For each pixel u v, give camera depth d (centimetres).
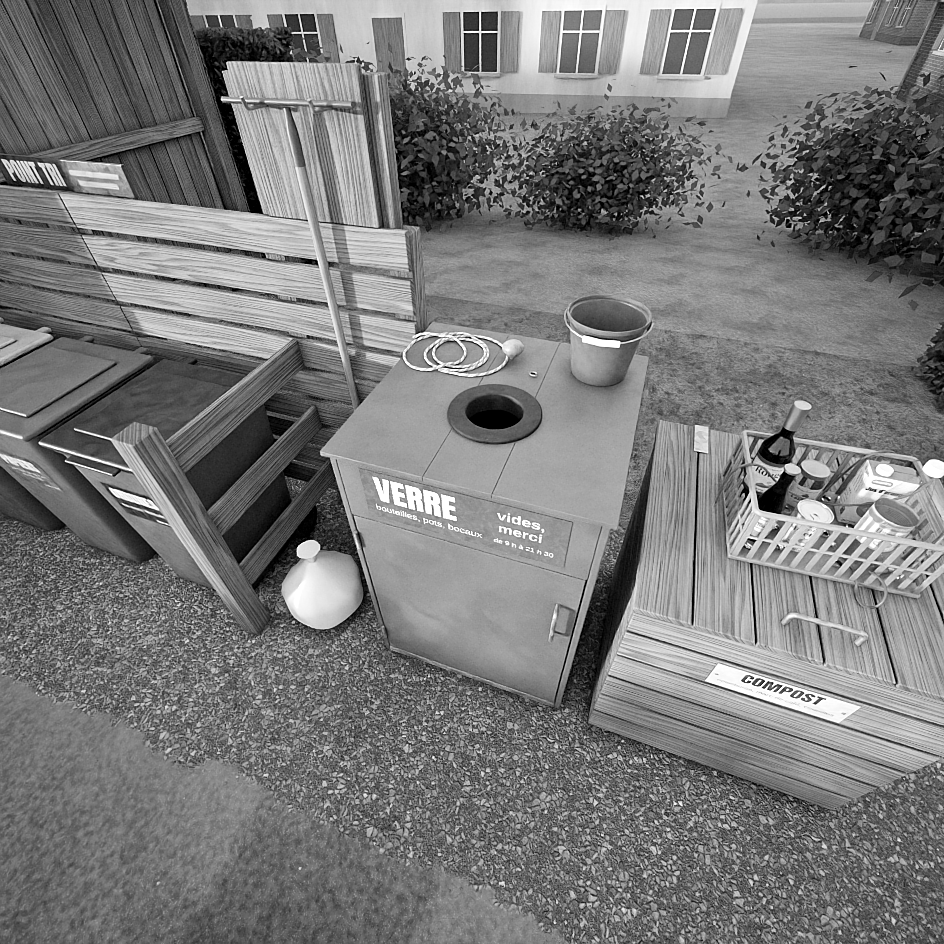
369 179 130.2
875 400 298.6
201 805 151.2
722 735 139.4
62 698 175.3
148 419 159.2
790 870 138.2
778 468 118.3
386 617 168.4
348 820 148.0
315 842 144.2
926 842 142.4
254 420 178.4
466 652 165.2
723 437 149.6
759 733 131.2
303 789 154.0
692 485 135.0
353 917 132.2
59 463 170.7
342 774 156.9
